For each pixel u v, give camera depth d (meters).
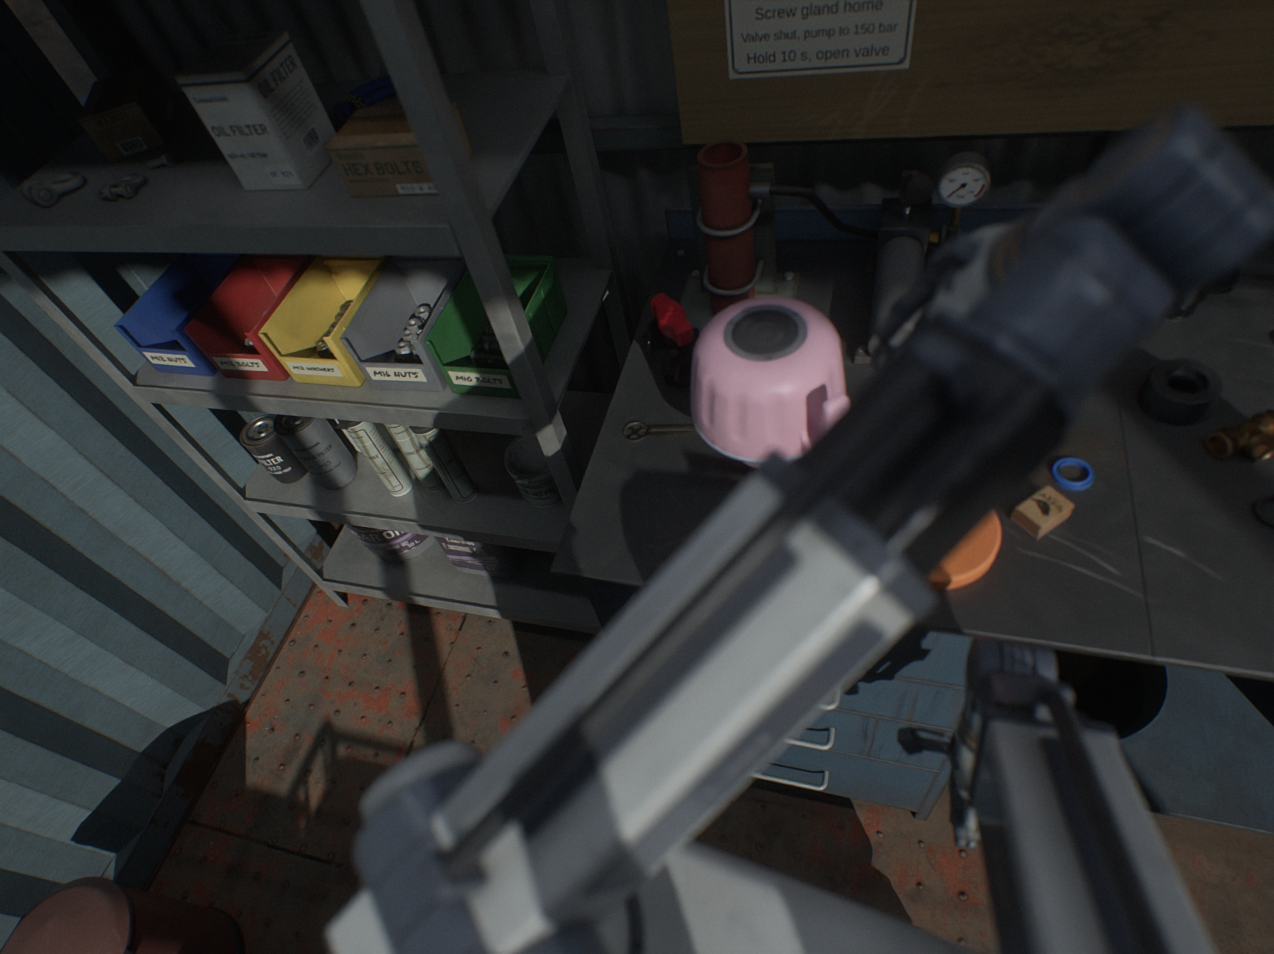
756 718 0.344
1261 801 1.249
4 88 1.281
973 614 0.817
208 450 1.803
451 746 0.457
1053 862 0.428
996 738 0.533
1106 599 0.800
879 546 0.322
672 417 1.069
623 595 1.008
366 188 0.980
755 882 0.523
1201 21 0.866
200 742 1.830
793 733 0.394
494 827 0.351
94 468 1.508
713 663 0.348
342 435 1.771
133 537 1.635
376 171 0.953
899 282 1.034
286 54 0.970
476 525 1.536
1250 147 1.038
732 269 1.071
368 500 1.632
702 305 1.183
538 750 0.384
